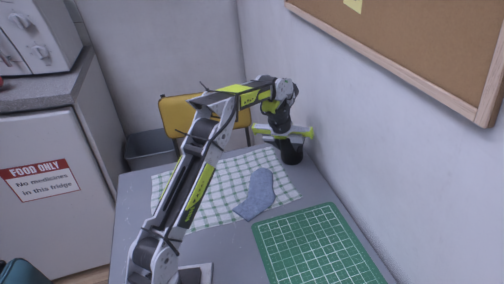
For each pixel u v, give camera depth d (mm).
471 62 425
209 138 679
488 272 495
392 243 755
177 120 1452
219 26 1845
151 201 983
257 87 759
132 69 1796
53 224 1422
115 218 930
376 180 759
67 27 1437
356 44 673
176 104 1421
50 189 1339
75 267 1574
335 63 824
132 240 865
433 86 492
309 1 859
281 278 765
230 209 953
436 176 559
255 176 1061
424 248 640
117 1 1613
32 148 1238
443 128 518
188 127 1478
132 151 1886
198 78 1951
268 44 1377
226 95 732
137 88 1856
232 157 1164
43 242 1450
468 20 415
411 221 661
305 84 1063
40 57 1246
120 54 1737
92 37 1652
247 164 1128
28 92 1191
